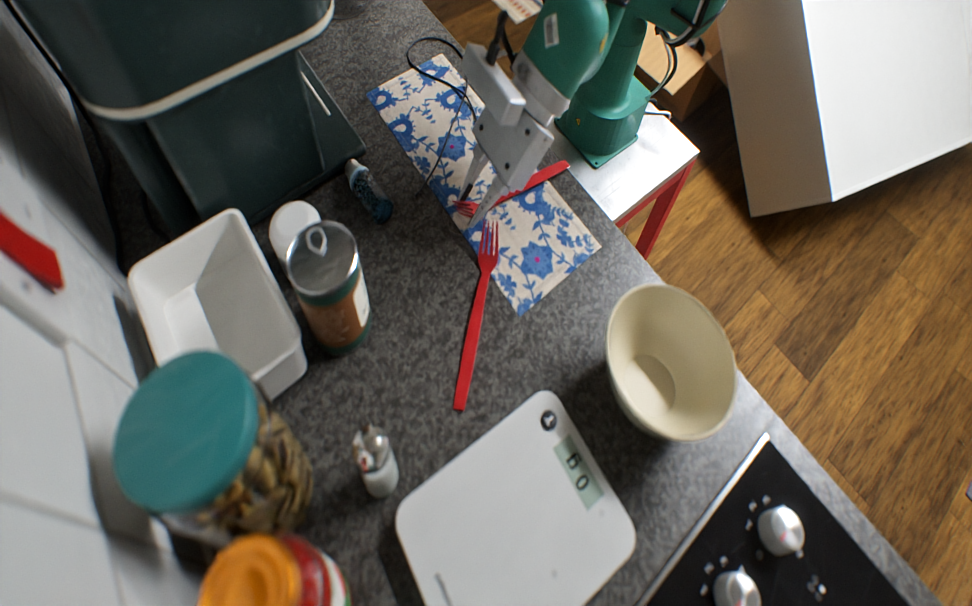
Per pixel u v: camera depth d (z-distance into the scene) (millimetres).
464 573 417
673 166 863
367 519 449
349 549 437
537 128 516
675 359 530
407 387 511
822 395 1552
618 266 602
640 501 473
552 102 508
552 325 557
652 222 1027
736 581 416
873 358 1629
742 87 1773
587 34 473
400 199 629
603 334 556
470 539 430
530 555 427
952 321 1720
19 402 272
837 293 1745
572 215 633
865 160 1571
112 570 284
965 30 1671
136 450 295
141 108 418
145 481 287
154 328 466
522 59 507
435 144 677
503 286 576
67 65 388
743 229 1857
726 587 415
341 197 624
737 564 446
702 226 1850
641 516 466
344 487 461
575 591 416
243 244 560
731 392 463
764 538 451
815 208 1934
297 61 497
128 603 284
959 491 1437
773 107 1668
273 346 519
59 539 252
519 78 507
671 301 517
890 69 1590
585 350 545
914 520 1389
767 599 434
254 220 578
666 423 495
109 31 372
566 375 530
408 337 538
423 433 490
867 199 1976
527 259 595
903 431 1513
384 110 703
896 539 1361
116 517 313
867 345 1651
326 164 616
